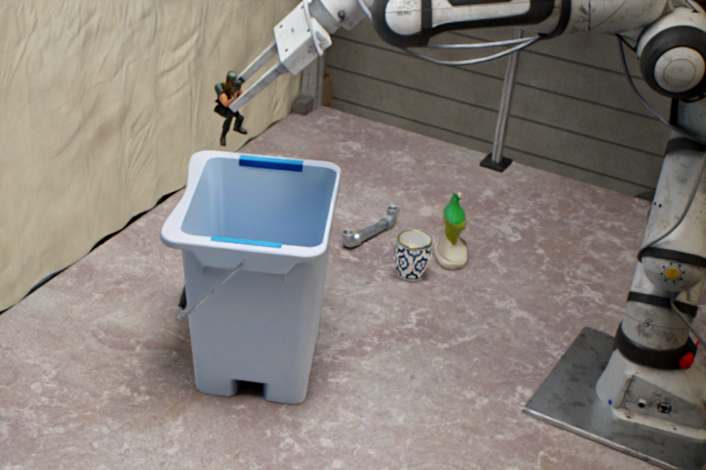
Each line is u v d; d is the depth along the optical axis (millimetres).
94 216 2620
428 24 1806
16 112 2288
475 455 2105
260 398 2229
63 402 2220
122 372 2291
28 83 2290
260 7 2875
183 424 2170
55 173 2444
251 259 2007
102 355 2334
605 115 3892
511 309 2458
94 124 2506
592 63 3834
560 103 3960
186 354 2337
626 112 3847
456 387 2256
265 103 3045
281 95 3106
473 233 2693
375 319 2430
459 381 2270
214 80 2833
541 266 2586
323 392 2244
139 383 2265
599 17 1805
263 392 2226
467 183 2874
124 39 2490
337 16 1923
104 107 2513
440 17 1806
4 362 2316
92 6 2367
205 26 2723
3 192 2320
